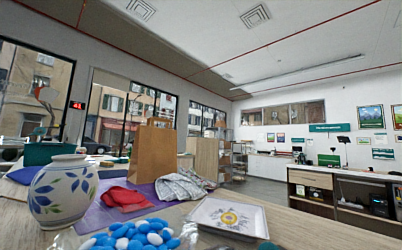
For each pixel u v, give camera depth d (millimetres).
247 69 5970
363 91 5906
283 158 5106
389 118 5365
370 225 1755
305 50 4644
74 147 1037
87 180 334
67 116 3974
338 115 6308
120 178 743
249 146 8605
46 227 303
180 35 4297
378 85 5658
